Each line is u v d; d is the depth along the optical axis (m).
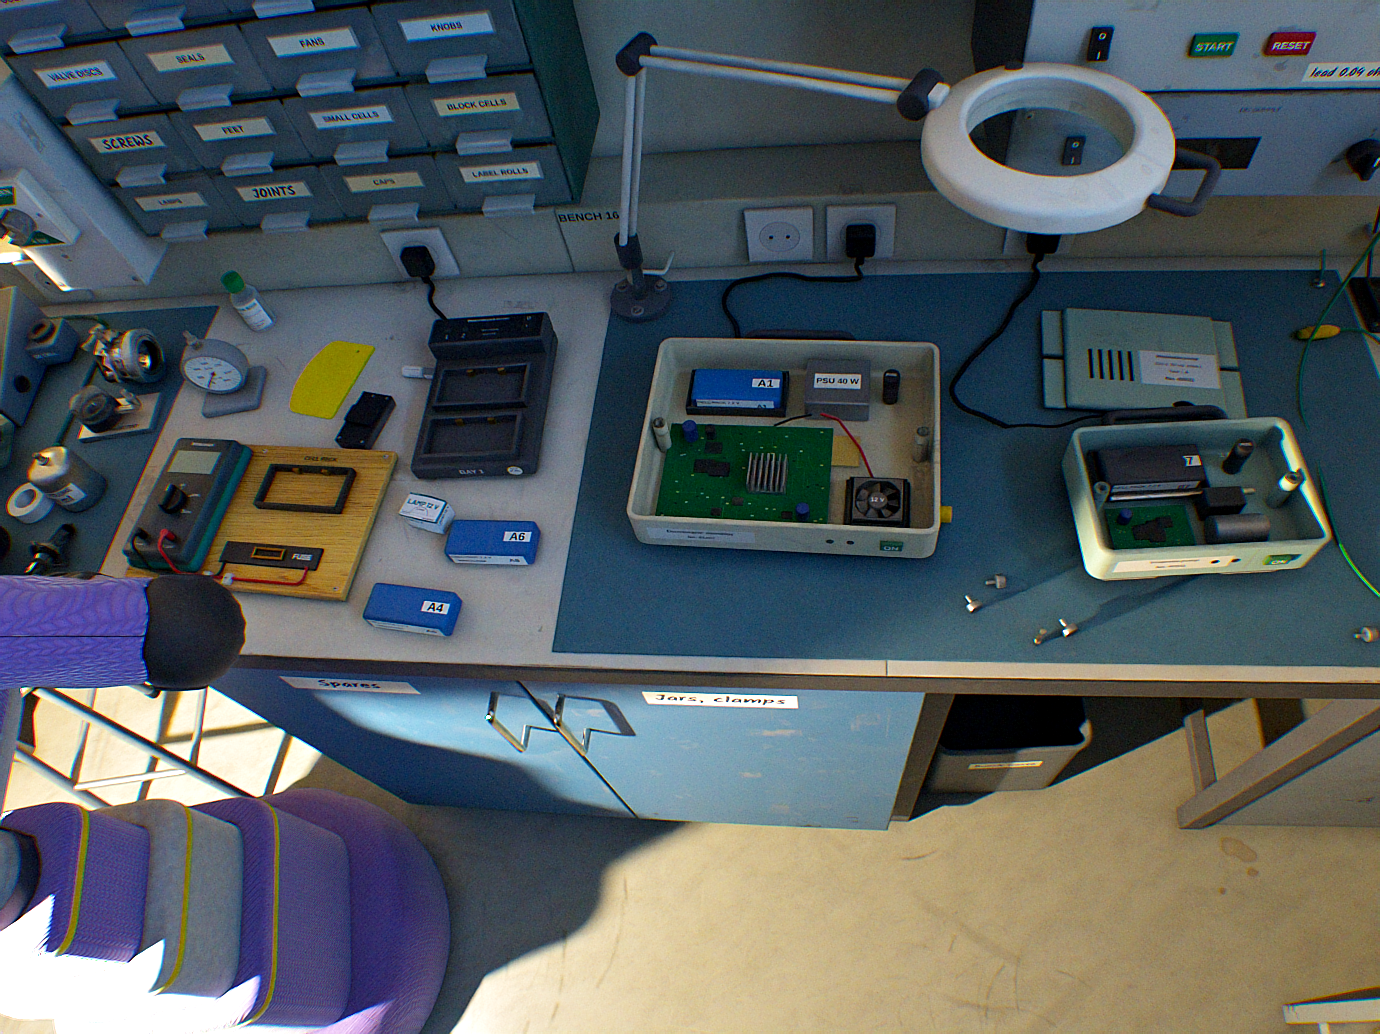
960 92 0.688
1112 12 0.666
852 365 0.997
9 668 0.596
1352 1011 1.221
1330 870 1.517
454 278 1.242
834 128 1.104
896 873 1.619
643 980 1.580
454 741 1.258
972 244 1.116
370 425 1.103
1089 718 1.429
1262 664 0.833
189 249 1.220
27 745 1.946
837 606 0.921
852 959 1.555
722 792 1.395
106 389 1.228
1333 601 0.853
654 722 1.099
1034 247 1.069
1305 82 0.697
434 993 1.580
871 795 1.344
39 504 1.111
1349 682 0.815
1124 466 0.895
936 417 0.928
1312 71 0.688
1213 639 0.851
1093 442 0.914
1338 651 0.828
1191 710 1.577
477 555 0.983
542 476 1.053
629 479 1.033
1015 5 0.720
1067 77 0.681
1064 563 0.912
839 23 0.982
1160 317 1.033
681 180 1.119
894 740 1.092
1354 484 0.913
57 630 0.608
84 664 0.620
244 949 1.247
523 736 1.148
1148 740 1.677
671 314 1.154
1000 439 0.997
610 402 1.093
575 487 1.039
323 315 1.244
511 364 1.089
